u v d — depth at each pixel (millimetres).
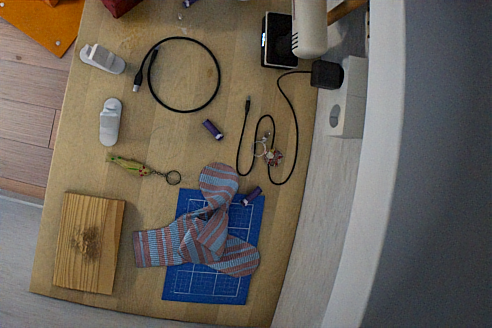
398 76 80
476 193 71
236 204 694
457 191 72
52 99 1662
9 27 1729
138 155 724
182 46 755
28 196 1584
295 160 701
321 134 675
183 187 709
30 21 1715
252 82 736
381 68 89
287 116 720
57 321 592
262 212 688
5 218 1204
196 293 667
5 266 797
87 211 693
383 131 83
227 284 667
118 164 723
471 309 65
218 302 661
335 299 83
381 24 91
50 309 634
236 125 723
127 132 732
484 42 78
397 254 71
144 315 667
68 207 696
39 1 1729
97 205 694
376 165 83
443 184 73
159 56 754
